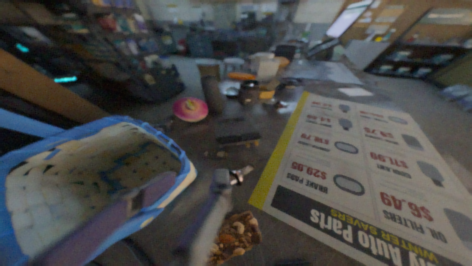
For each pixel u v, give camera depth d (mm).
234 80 558
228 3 3183
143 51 1482
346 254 139
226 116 313
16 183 122
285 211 172
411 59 2770
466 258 139
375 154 246
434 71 2899
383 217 166
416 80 3007
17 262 79
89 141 166
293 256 142
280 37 3168
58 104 1052
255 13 3080
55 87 1010
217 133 265
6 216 97
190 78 2923
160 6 3777
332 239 149
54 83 999
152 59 1590
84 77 1999
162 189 85
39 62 2104
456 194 193
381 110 372
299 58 897
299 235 156
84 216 128
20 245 89
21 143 884
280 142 273
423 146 268
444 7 2261
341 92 476
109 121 165
